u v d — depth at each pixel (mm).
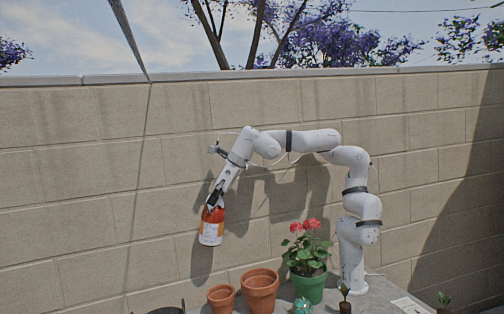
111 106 952
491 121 1540
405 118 1351
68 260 954
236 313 1043
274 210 1177
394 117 1329
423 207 1443
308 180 1215
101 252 984
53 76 893
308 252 1000
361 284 1097
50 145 909
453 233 1531
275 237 1192
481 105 1508
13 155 880
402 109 1342
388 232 1385
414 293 1480
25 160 890
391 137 1335
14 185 888
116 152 969
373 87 1280
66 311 967
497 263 1668
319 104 1199
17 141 879
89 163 946
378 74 1283
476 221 1578
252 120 1111
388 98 1310
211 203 954
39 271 929
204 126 1057
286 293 1140
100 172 959
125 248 1008
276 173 1164
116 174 976
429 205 1455
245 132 918
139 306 1041
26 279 920
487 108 1520
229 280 1145
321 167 1229
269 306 1002
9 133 871
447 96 1424
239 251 1147
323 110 1207
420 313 952
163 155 1020
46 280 938
